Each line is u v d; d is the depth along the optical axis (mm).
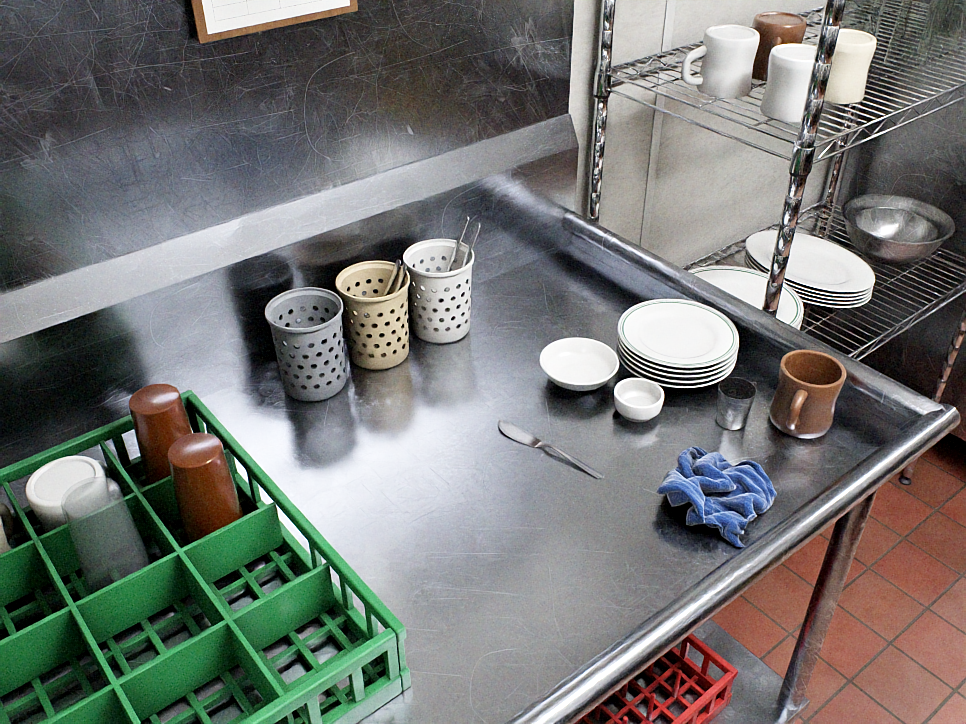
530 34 1459
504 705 937
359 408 1331
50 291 1150
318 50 1239
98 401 1246
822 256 1968
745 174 2043
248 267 1297
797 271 1919
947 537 2260
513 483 1202
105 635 978
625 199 1815
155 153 1163
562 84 1556
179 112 1158
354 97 1310
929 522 2302
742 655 1718
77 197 1127
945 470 2456
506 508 1165
